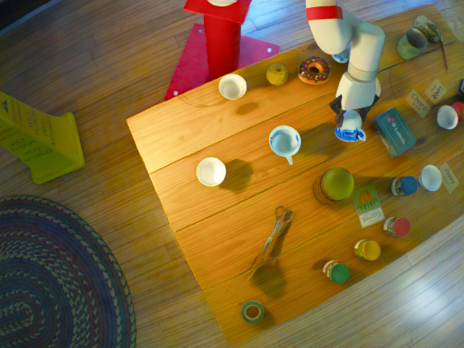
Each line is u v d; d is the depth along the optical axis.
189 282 1.765
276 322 1.027
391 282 1.753
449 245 1.778
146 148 1.109
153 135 1.116
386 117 1.069
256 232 1.069
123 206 1.824
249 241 1.065
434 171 1.054
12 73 1.952
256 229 1.071
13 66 1.960
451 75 1.148
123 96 1.915
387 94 1.134
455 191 1.083
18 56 1.971
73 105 1.912
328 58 1.154
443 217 1.069
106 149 1.870
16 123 1.320
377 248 0.975
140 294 1.756
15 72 1.953
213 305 1.037
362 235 1.065
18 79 1.945
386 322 1.720
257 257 1.058
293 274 1.049
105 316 1.730
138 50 1.958
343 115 1.015
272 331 1.724
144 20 1.989
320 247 1.061
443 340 1.692
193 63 1.927
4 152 1.876
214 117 1.123
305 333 1.720
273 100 1.131
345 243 1.062
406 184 1.002
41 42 1.981
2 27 1.973
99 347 1.704
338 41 0.786
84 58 1.956
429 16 1.188
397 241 1.060
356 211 1.075
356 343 1.706
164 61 1.944
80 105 1.910
